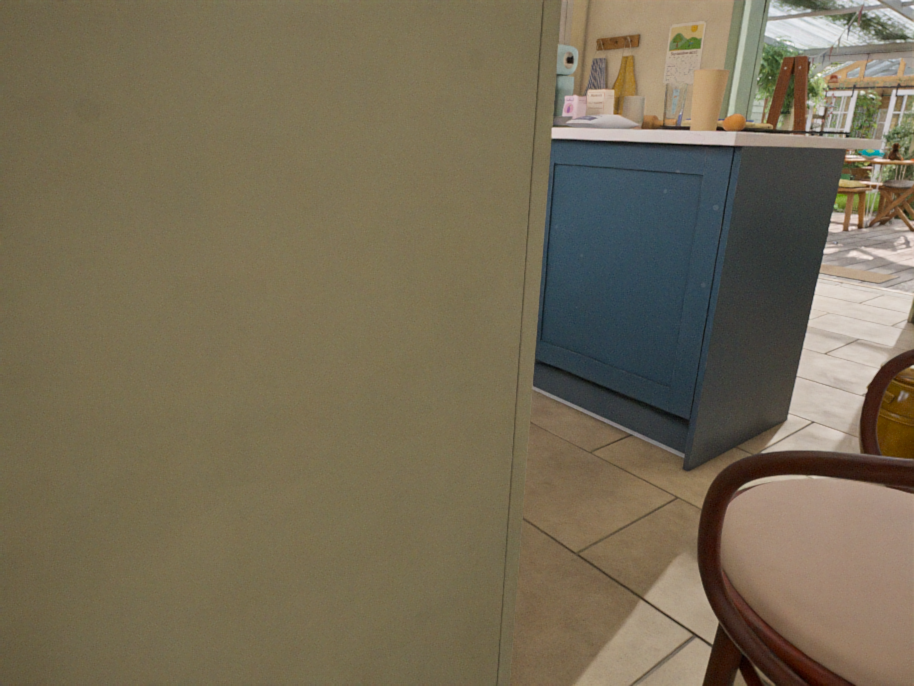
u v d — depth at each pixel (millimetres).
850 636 584
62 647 335
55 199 280
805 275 1921
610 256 1877
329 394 397
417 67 374
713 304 1636
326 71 341
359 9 343
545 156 460
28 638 323
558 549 1431
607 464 1811
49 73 267
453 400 467
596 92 2671
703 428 1773
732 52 4440
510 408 509
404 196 393
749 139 1516
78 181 283
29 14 257
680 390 1759
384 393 425
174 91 298
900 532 728
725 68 4498
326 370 391
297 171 345
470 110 406
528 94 433
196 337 335
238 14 306
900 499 810
